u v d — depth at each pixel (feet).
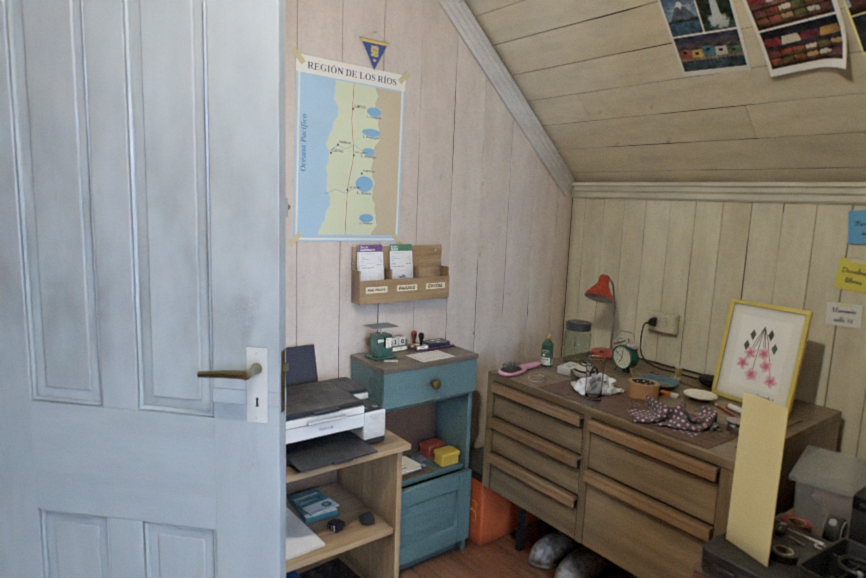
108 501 4.745
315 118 6.345
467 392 7.281
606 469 5.872
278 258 4.241
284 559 4.697
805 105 5.739
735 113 6.285
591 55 6.789
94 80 4.249
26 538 4.912
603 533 5.950
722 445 5.165
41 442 4.756
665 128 7.033
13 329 4.641
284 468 4.583
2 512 4.909
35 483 4.820
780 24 5.243
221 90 4.122
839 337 6.312
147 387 4.591
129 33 4.191
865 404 6.159
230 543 4.636
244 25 4.033
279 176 4.163
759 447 3.976
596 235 8.728
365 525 6.150
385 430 6.234
